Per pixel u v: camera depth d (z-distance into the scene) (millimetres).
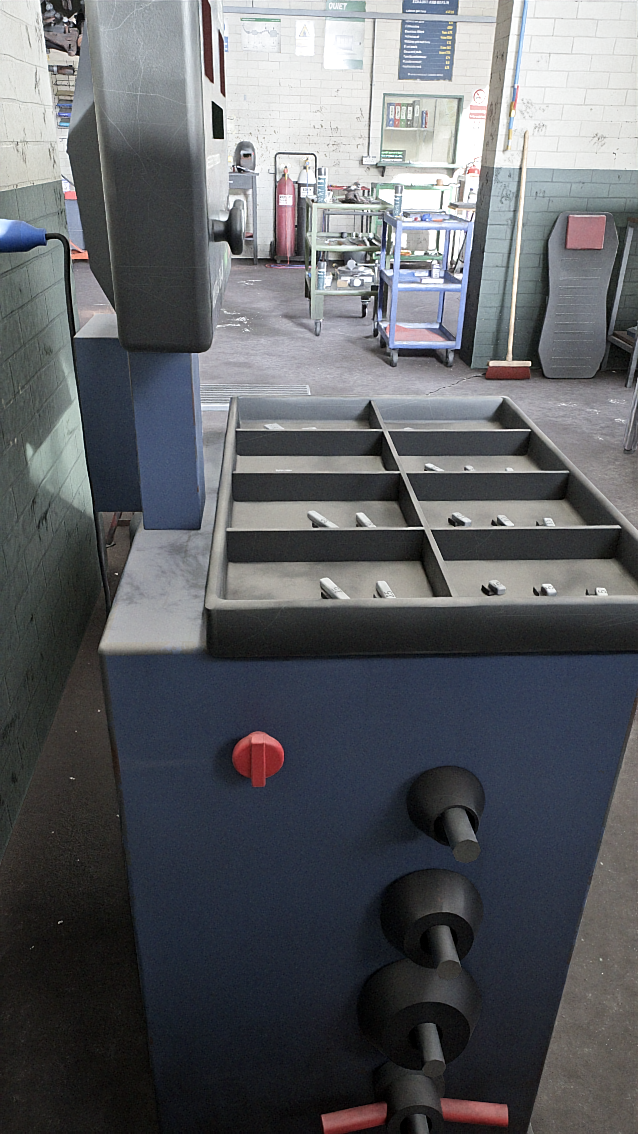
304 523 829
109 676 652
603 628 638
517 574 741
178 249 557
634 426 3575
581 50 4205
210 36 603
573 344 4732
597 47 4204
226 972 840
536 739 715
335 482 871
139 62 505
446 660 667
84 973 1317
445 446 1014
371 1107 902
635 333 4686
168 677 656
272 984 854
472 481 882
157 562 770
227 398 2732
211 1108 956
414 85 8675
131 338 584
